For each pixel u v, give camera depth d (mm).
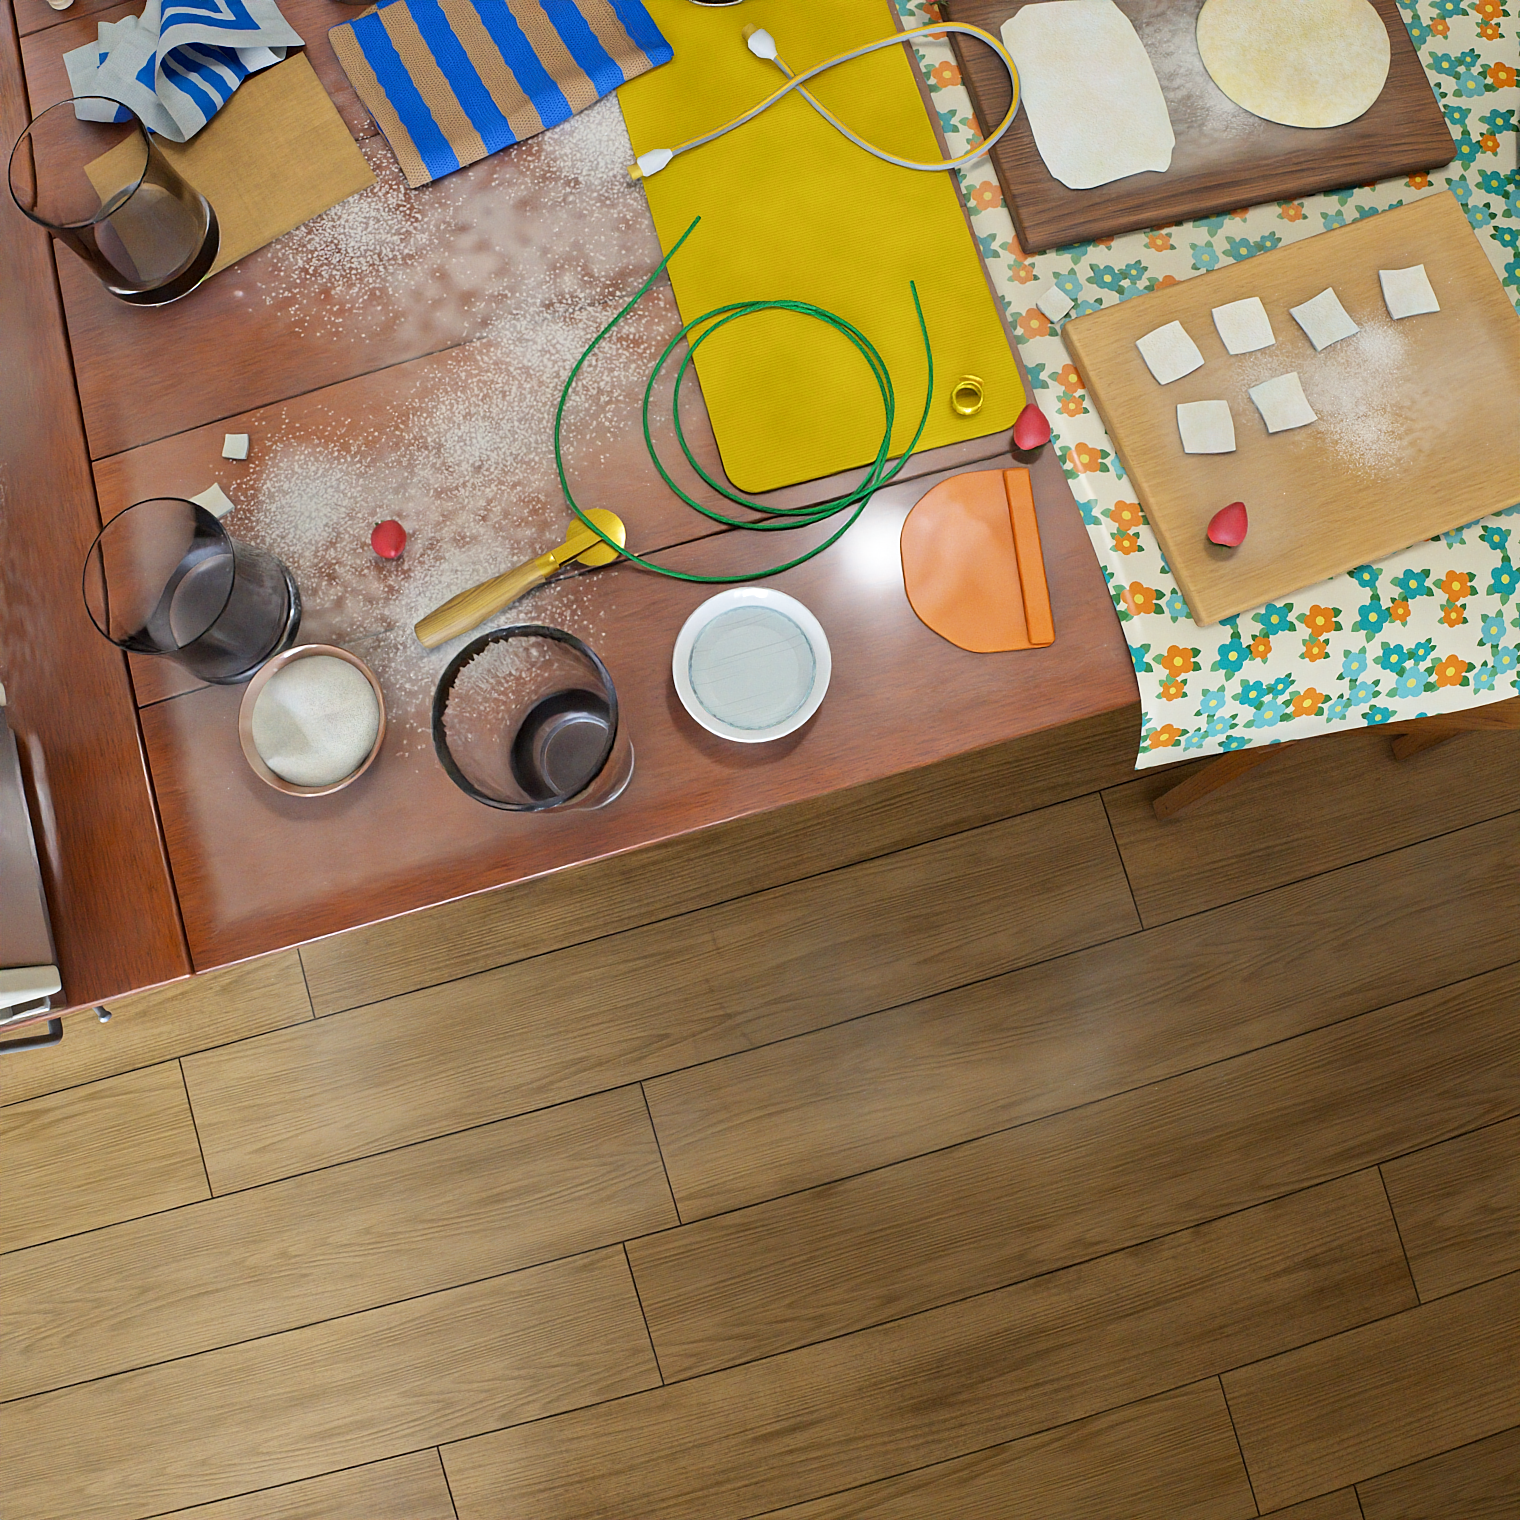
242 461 698
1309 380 671
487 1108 1379
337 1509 1321
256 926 662
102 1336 1352
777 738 668
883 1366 1329
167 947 661
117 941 662
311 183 716
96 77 699
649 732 670
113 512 696
